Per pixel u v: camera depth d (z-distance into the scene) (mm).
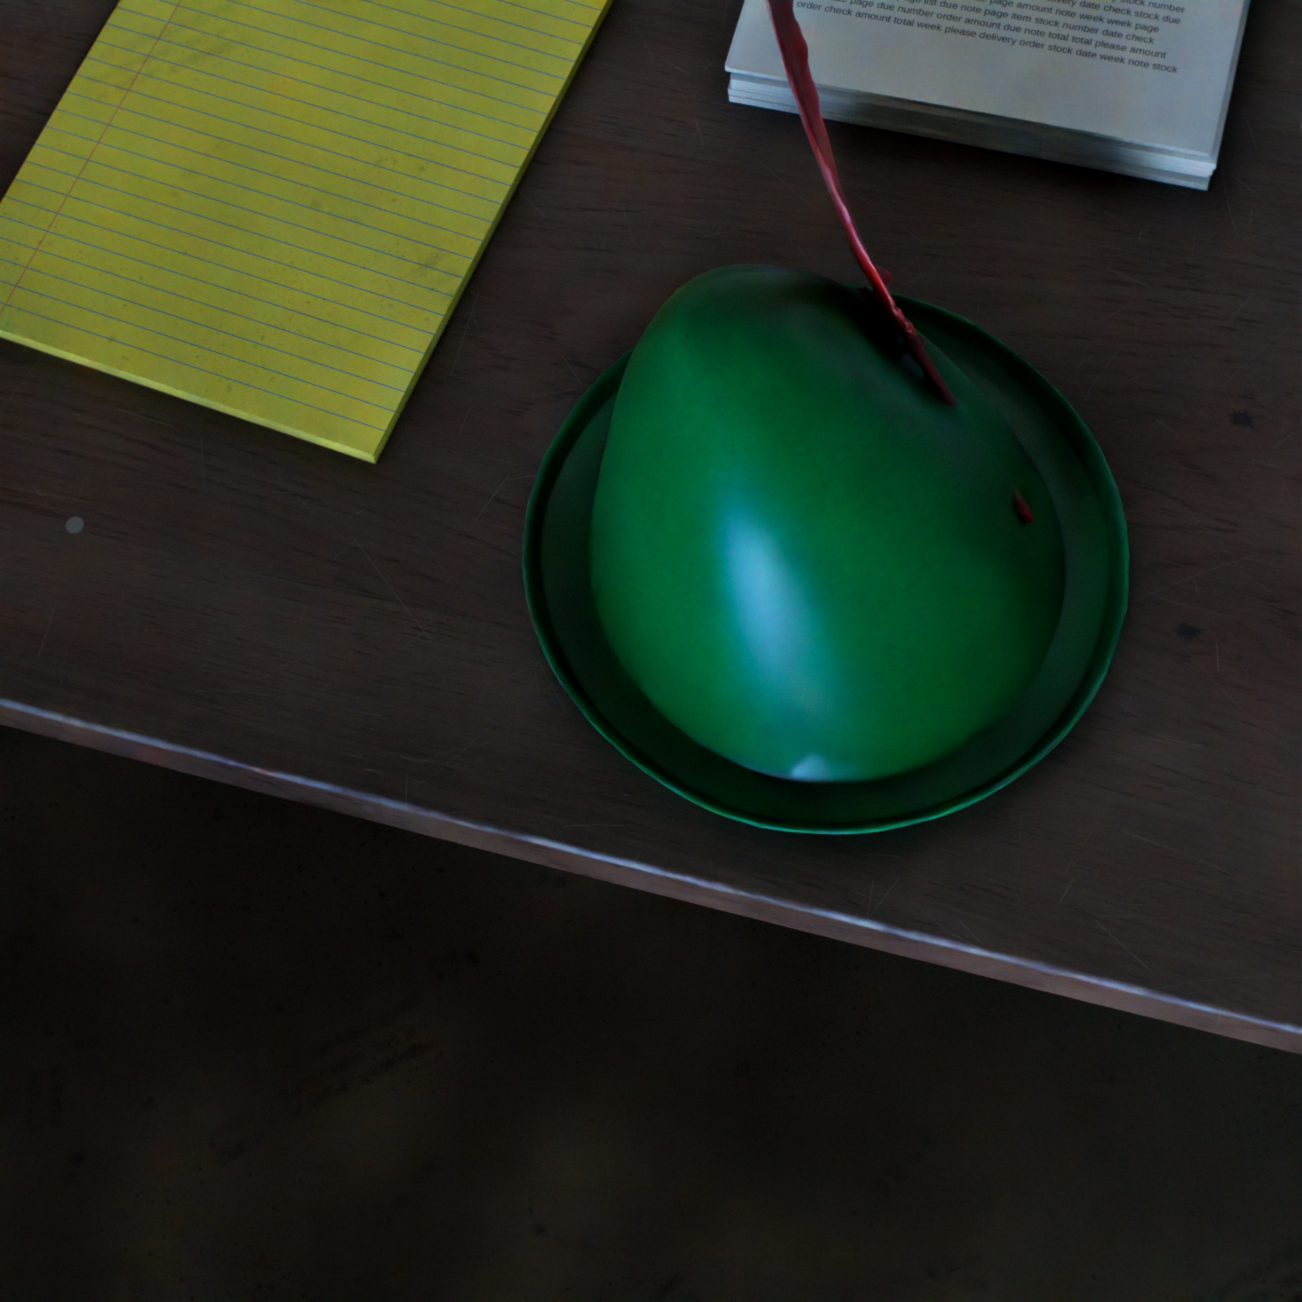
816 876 1339
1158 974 1308
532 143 1492
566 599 1397
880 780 1347
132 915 2159
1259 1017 1297
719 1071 2079
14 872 2179
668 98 1506
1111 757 1350
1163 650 1368
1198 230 1453
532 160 1498
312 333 1460
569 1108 2077
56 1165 2089
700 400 1293
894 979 2095
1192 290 1440
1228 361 1423
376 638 1402
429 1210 2056
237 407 1447
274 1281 2045
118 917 2159
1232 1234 2005
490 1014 2109
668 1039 2091
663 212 1480
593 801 1361
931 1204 2030
